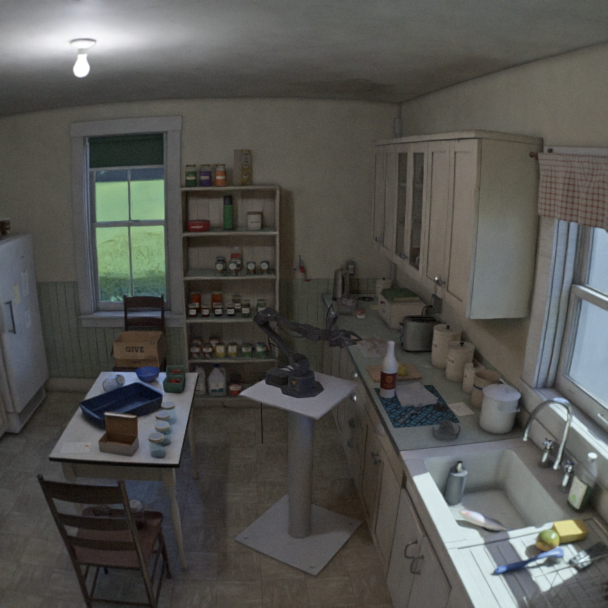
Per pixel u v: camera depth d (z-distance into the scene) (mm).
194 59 2283
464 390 2516
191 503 2950
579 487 1491
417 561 1766
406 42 1882
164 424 2256
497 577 1263
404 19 1544
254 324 4358
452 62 2194
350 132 4030
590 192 1502
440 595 1485
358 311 3724
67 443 2182
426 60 2210
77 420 2409
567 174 1645
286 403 2326
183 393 2801
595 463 1550
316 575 2371
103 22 1480
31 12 1227
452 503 1911
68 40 1648
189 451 3545
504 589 1209
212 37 1851
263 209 4115
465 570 1300
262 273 4015
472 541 1427
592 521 1448
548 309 1967
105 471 2160
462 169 2108
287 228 4186
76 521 1704
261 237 4172
